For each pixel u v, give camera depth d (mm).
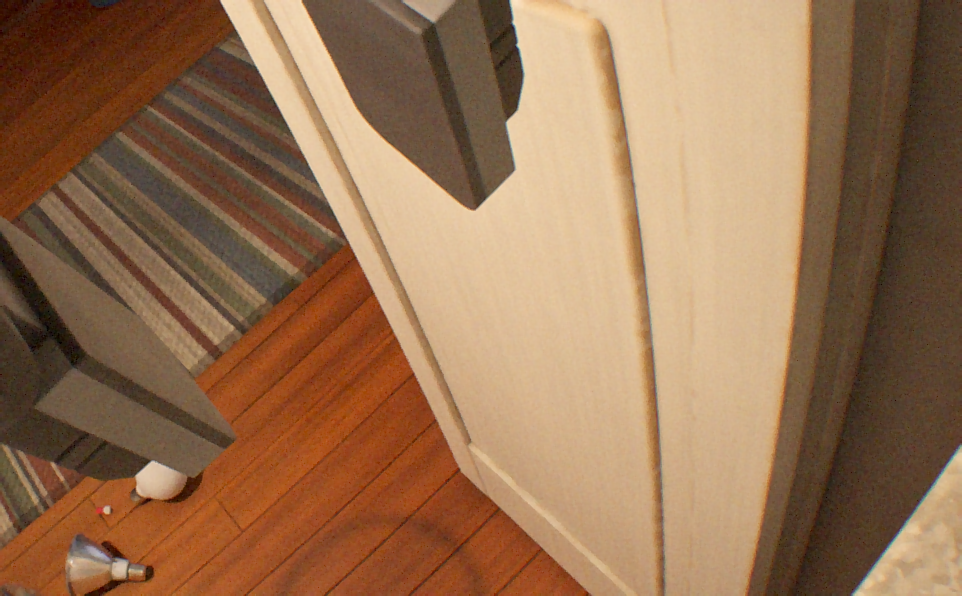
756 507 418
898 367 387
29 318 74
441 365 873
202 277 1615
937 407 376
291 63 623
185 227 1724
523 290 531
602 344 478
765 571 504
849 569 560
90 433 82
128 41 2315
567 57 324
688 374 418
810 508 504
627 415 512
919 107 284
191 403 97
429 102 84
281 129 1771
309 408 1331
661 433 497
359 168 670
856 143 283
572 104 344
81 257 1821
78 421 80
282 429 1331
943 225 307
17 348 66
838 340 366
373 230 744
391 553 1119
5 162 2222
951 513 133
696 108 269
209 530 1278
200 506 1313
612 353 473
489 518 1083
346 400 1307
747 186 271
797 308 290
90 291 99
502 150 93
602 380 512
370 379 1310
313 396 1341
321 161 709
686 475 501
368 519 1168
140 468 101
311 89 635
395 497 1169
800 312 294
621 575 797
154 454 92
